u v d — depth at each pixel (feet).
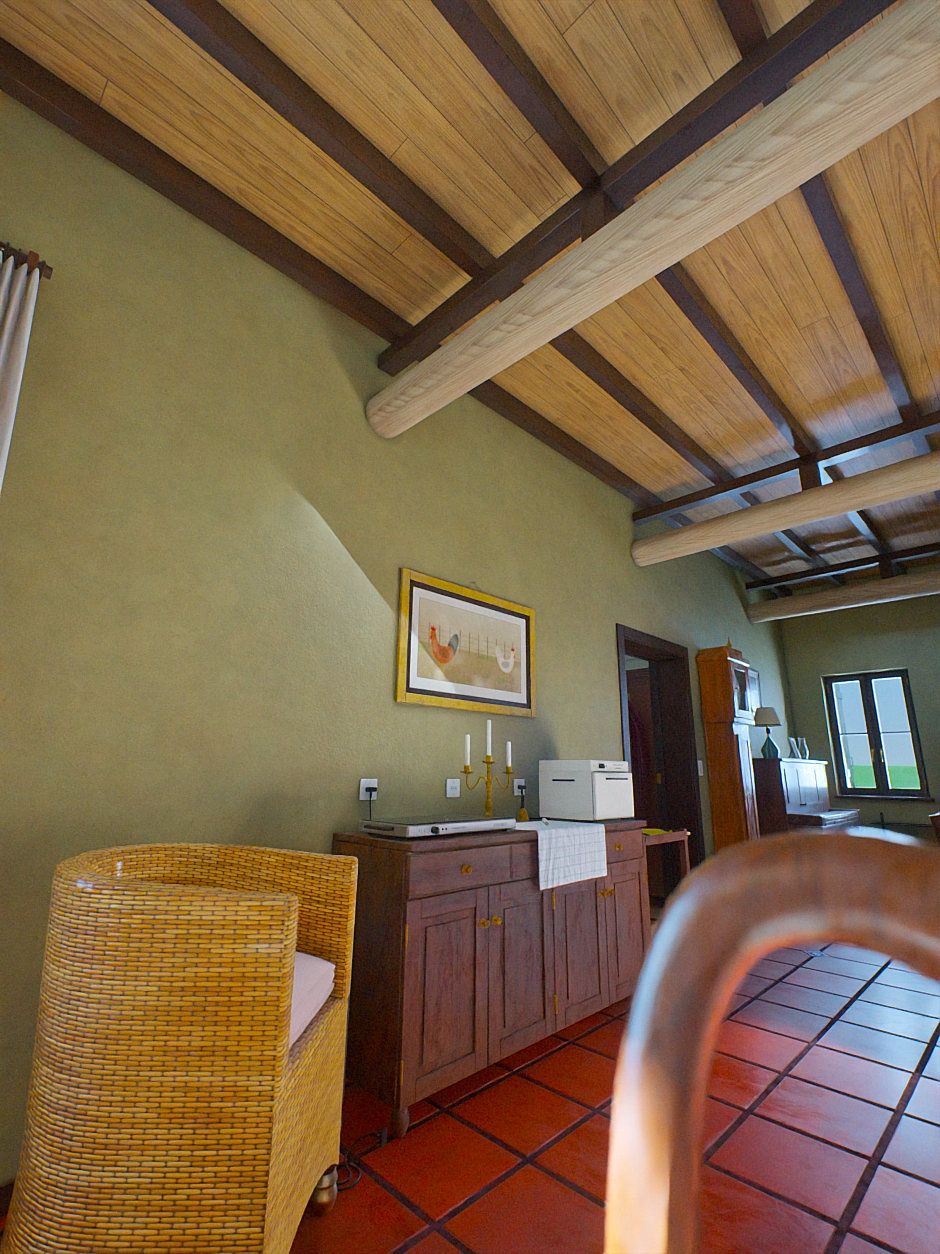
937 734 18.754
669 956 0.799
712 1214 4.845
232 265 7.860
